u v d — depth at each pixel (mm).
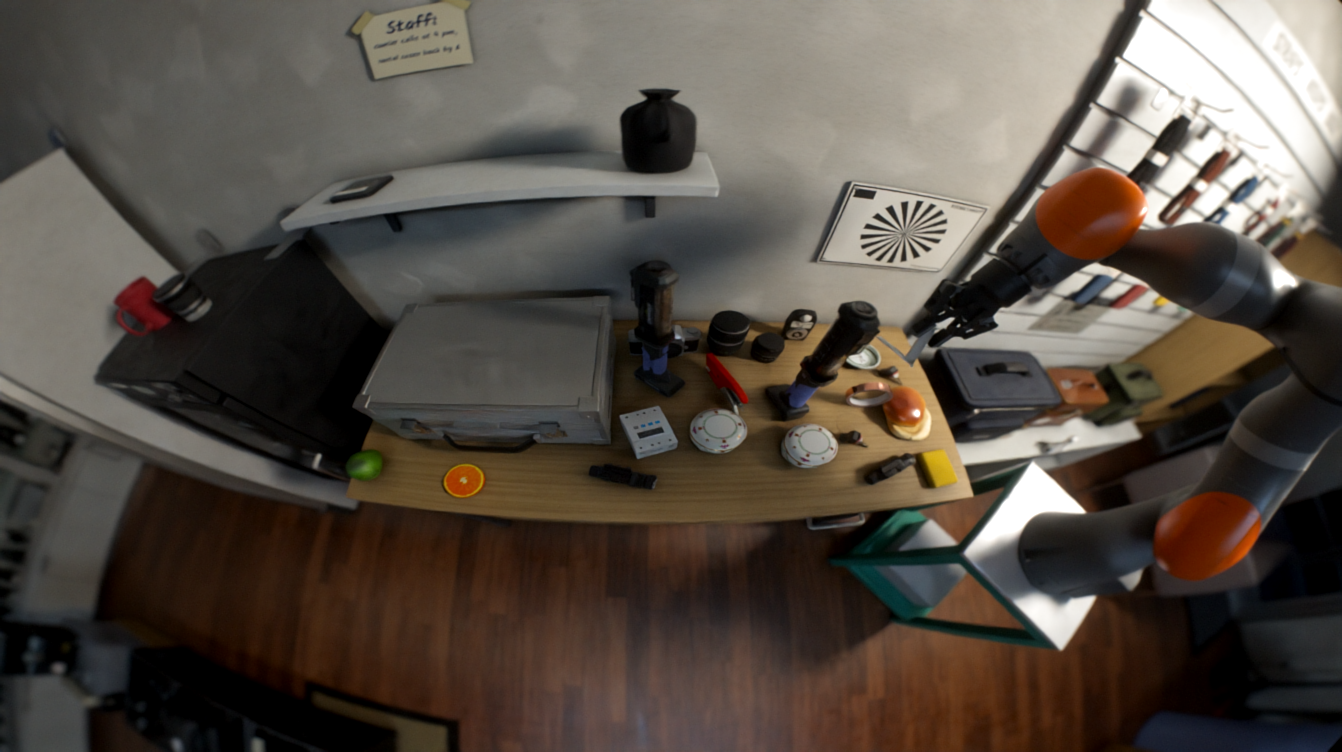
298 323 550
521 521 1281
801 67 356
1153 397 767
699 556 1217
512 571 1156
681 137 375
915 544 1005
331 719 630
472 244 655
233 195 451
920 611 929
